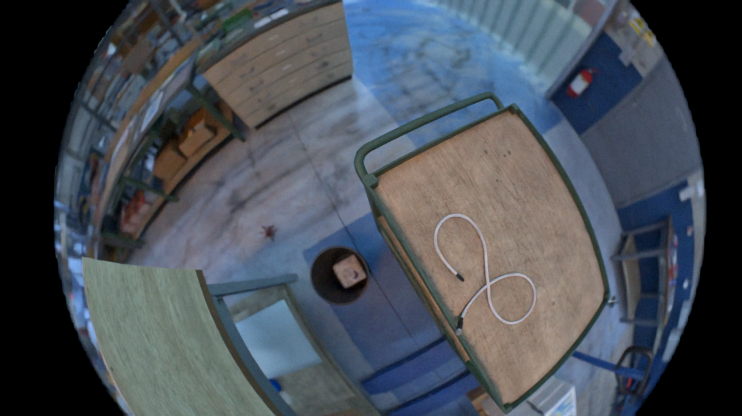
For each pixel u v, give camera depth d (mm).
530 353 345
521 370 335
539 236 417
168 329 231
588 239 404
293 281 1217
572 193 431
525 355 346
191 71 710
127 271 178
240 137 1474
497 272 405
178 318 283
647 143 542
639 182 806
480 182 454
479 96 510
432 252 422
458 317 386
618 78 566
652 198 638
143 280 223
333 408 874
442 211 441
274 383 860
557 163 446
